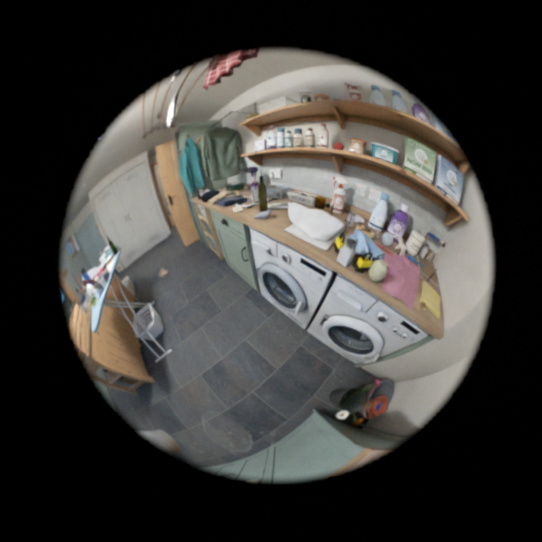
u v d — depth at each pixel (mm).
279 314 1258
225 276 1625
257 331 1130
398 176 424
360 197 726
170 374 674
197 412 458
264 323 1190
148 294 1339
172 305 1268
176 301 1316
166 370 690
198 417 417
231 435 343
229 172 1166
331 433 188
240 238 953
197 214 1632
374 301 440
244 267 1250
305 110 416
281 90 380
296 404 625
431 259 466
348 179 708
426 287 314
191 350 923
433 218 361
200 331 1085
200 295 1404
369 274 386
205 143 759
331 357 912
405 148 226
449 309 176
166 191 1365
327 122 489
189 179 1214
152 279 1559
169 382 604
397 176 430
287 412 572
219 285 1520
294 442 236
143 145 657
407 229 566
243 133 962
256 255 981
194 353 907
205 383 711
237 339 1064
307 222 598
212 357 910
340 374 779
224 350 975
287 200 983
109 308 503
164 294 1374
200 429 309
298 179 989
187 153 943
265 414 558
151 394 388
